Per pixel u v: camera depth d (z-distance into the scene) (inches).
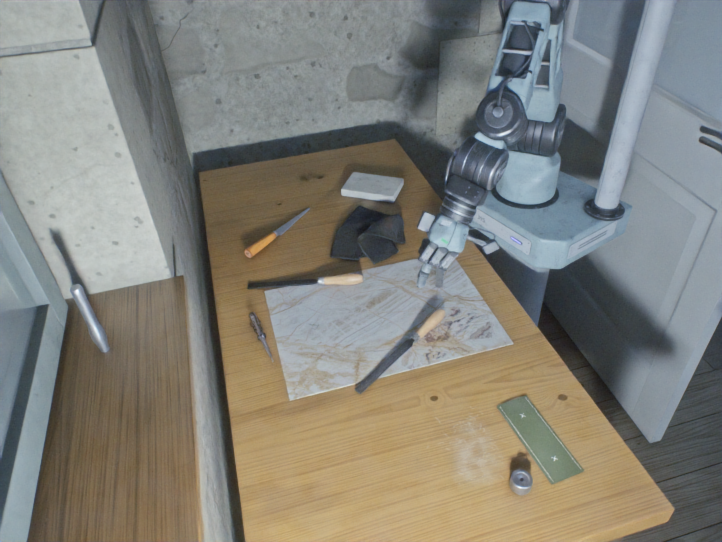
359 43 72.15
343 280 49.13
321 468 36.11
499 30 76.38
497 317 46.02
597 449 36.39
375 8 70.12
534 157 51.69
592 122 73.53
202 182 64.88
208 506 30.02
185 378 27.67
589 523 32.73
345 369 42.26
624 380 76.57
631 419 76.94
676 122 58.88
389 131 80.88
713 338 87.59
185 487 23.19
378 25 71.46
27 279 27.66
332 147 79.88
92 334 28.27
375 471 35.79
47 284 29.02
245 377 42.18
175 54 66.89
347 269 51.59
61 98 26.24
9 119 26.16
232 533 37.32
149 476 23.64
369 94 76.66
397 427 38.25
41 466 24.23
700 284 59.83
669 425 76.00
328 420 38.91
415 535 32.57
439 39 74.79
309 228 56.90
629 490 34.18
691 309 61.80
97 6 28.52
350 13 69.64
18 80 25.31
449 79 78.51
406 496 34.42
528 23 36.31
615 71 66.72
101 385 27.55
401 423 38.49
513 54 36.40
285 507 34.19
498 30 76.32
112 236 31.11
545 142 49.48
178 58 67.25
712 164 55.38
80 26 24.72
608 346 78.76
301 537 32.75
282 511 34.00
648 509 33.24
